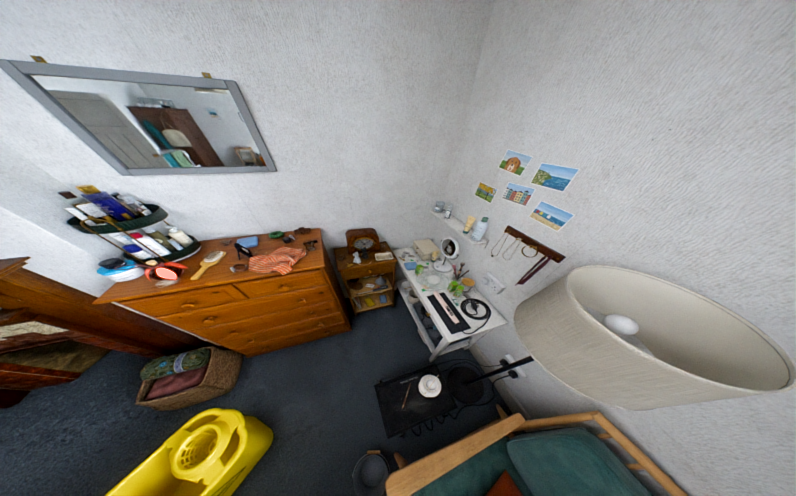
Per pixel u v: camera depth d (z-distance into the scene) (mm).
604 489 620
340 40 685
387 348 1581
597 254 633
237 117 741
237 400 1254
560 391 900
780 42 323
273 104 755
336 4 625
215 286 843
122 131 678
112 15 526
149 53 587
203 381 1100
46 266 747
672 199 466
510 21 698
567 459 701
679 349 470
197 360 1127
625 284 534
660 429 597
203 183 879
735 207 396
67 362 1277
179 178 839
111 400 1225
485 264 1165
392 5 662
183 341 1270
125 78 592
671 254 489
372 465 1043
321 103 797
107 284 878
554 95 632
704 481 537
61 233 700
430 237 1696
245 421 970
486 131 914
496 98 824
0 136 617
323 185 1057
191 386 1104
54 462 1005
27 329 913
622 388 368
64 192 686
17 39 511
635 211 529
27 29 506
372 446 1106
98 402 1214
